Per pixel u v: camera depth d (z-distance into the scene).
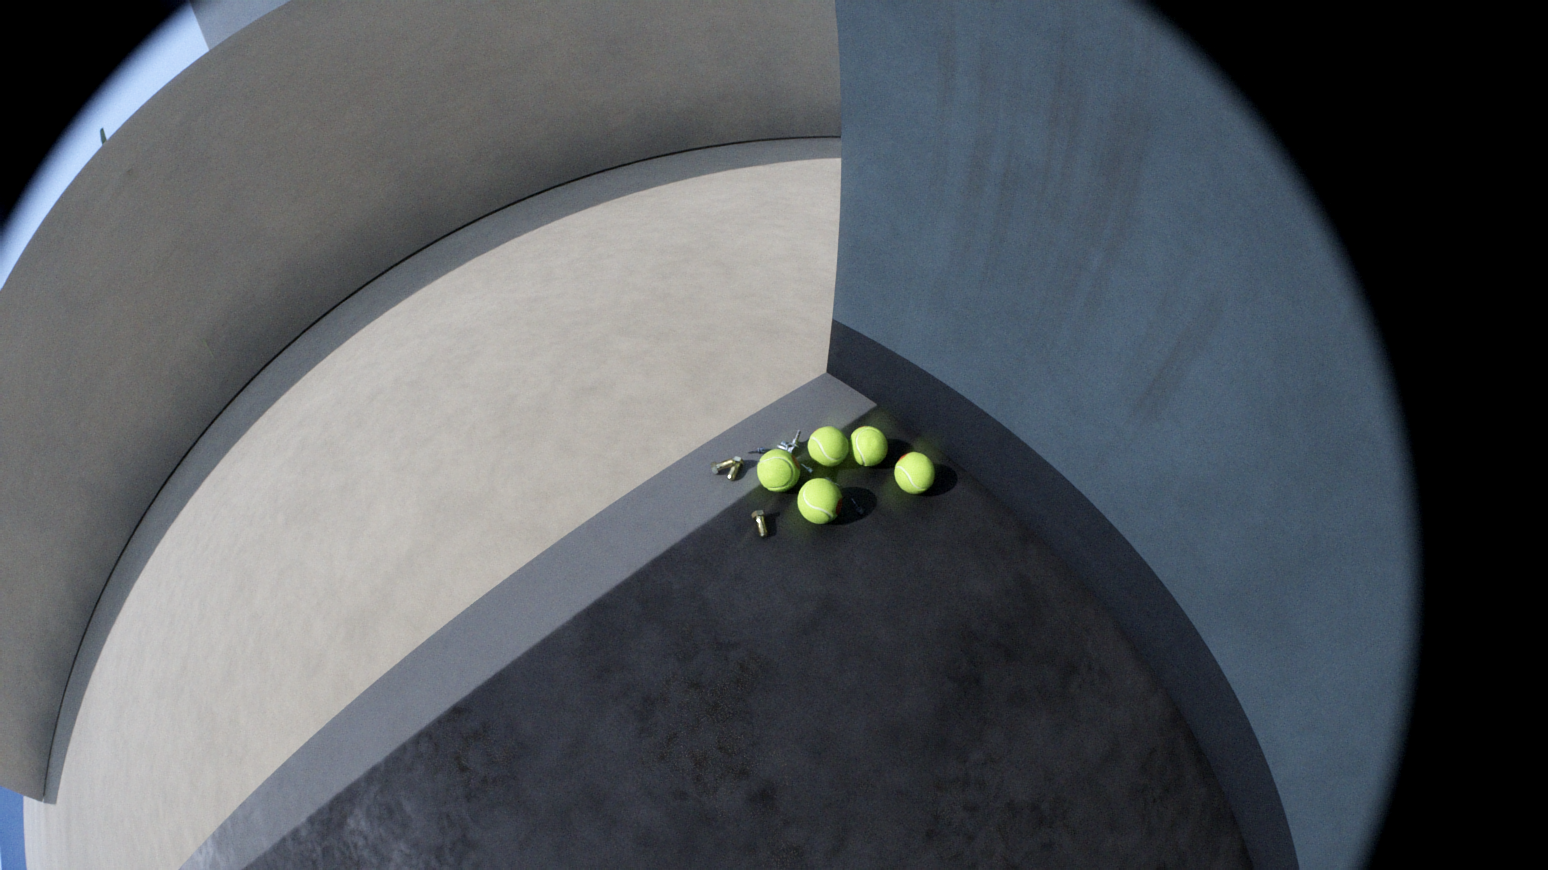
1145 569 0.364
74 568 1.188
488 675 0.591
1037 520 0.531
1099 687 0.418
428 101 1.319
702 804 0.471
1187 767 0.302
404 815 0.506
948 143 0.255
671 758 0.503
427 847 0.481
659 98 2.081
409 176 1.733
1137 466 0.317
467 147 1.791
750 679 0.533
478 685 0.586
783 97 2.388
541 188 2.382
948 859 0.381
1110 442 0.342
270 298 1.702
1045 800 0.377
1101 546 0.430
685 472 0.701
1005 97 0.147
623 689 0.553
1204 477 0.222
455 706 0.576
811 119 2.707
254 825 0.510
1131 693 0.395
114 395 1.039
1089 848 0.322
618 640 0.585
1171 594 0.329
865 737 0.474
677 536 0.646
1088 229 0.199
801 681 0.520
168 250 0.808
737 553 0.617
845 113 0.316
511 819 0.491
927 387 0.587
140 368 1.142
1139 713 0.377
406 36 0.762
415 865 0.469
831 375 0.769
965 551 0.557
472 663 0.604
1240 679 0.218
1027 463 0.495
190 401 1.659
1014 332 0.386
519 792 0.507
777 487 0.622
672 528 0.654
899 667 0.504
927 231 0.386
